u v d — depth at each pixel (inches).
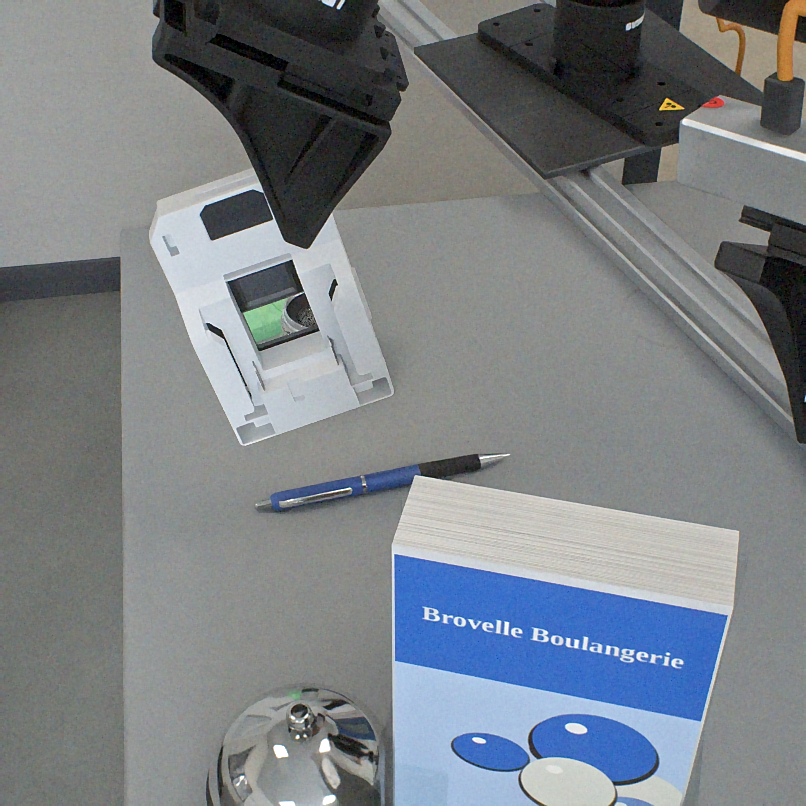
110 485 80.96
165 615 26.07
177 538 27.56
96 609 73.89
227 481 28.77
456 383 31.14
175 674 25.04
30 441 83.81
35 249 92.30
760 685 24.85
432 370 31.48
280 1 20.43
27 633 72.67
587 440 29.72
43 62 83.45
